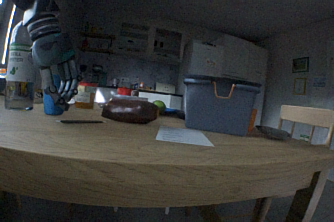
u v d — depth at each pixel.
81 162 0.167
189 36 3.326
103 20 2.948
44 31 0.234
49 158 0.160
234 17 2.691
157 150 0.232
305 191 0.339
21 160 0.153
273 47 3.042
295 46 2.496
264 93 3.279
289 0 1.783
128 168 0.179
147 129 0.370
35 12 0.212
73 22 2.360
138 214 1.063
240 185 0.275
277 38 2.922
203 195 0.261
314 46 2.110
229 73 2.949
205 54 2.721
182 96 2.796
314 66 2.133
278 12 2.158
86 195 0.222
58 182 0.211
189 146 0.272
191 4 2.530
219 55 2.775
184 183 0.195
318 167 0.256
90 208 1.031
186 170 0.193
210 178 0.201
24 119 0.285
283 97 2.772
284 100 2.745
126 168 0.178
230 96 0.371
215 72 2.794
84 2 2.625
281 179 0.299
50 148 0.175
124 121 0.407
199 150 0.255
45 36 0.240
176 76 3.370
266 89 3.227
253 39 3.457
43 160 0.158
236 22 2.861
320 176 0.312
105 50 2.829
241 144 0.328
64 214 0.907
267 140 0.400
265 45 3.274
